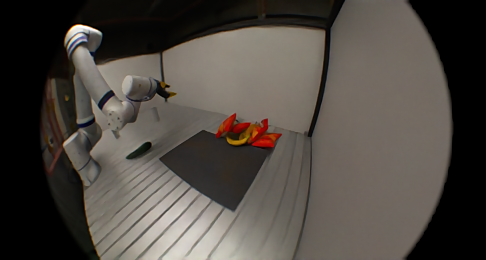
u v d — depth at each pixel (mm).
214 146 654
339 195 174
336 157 264
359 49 159
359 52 162
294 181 453
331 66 454
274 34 599
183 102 1303
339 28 267
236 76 863
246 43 707
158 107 1295
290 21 494
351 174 161
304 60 602
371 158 114
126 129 755
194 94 1155
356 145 175
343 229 100
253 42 684
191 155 572
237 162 552
